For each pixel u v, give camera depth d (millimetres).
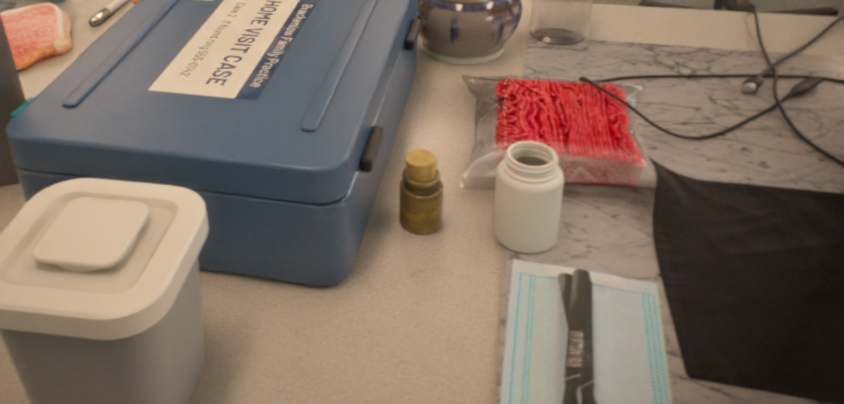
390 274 650
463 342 592
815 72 882
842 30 961
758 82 847
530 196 630
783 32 963
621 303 616
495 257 663
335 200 593
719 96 849
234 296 638
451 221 701
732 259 652
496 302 623
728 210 700
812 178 735
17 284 469
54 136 626
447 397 555
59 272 481
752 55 917
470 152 784
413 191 671
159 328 481
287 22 775
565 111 778
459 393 557
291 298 633
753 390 555
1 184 770
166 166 607
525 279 637
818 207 701
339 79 676
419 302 625
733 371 566
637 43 950
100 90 682
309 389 564
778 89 857
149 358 484
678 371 567
